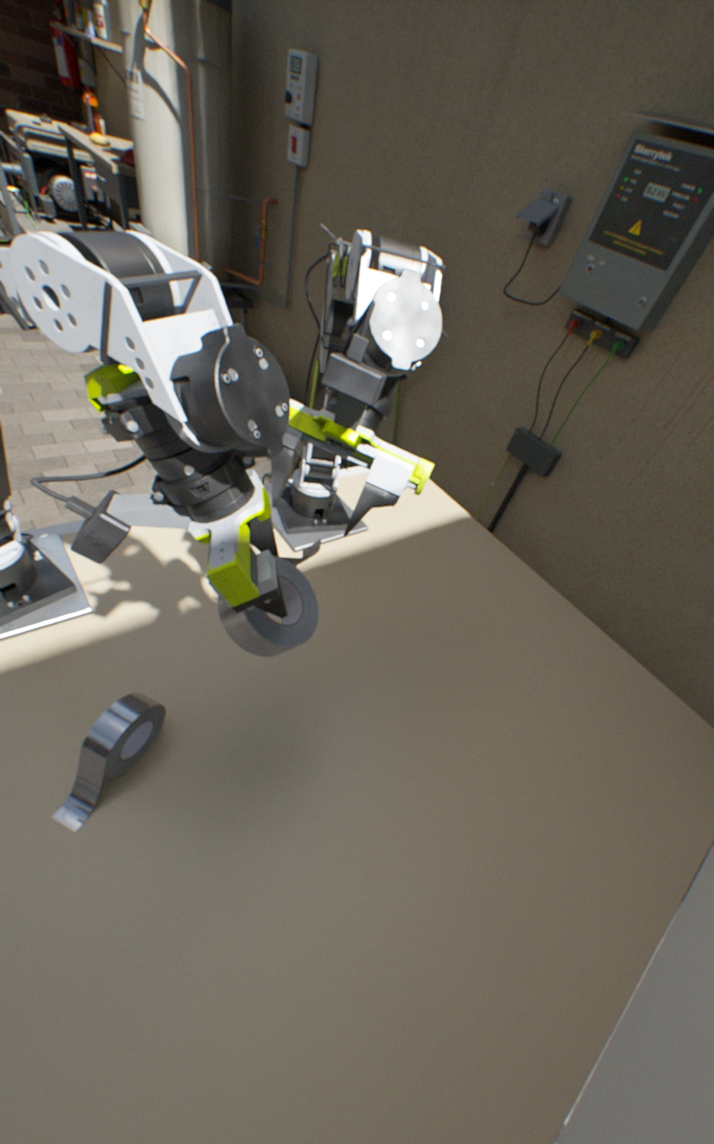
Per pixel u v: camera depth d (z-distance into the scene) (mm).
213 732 593
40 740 536
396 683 718
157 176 2124
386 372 389
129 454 2106
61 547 725
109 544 329
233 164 2448
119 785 524
